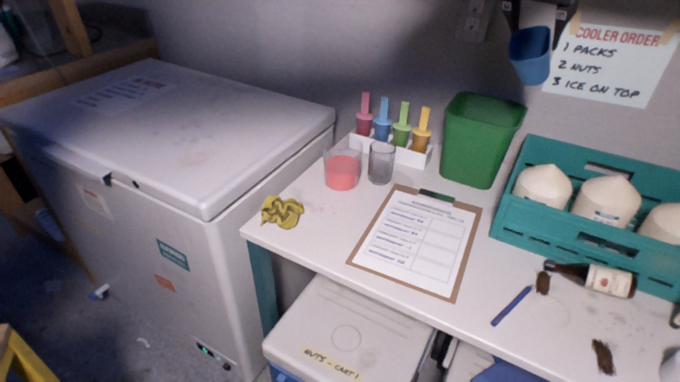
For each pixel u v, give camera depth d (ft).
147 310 4.728
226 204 2.848
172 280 3.737
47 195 4.236
